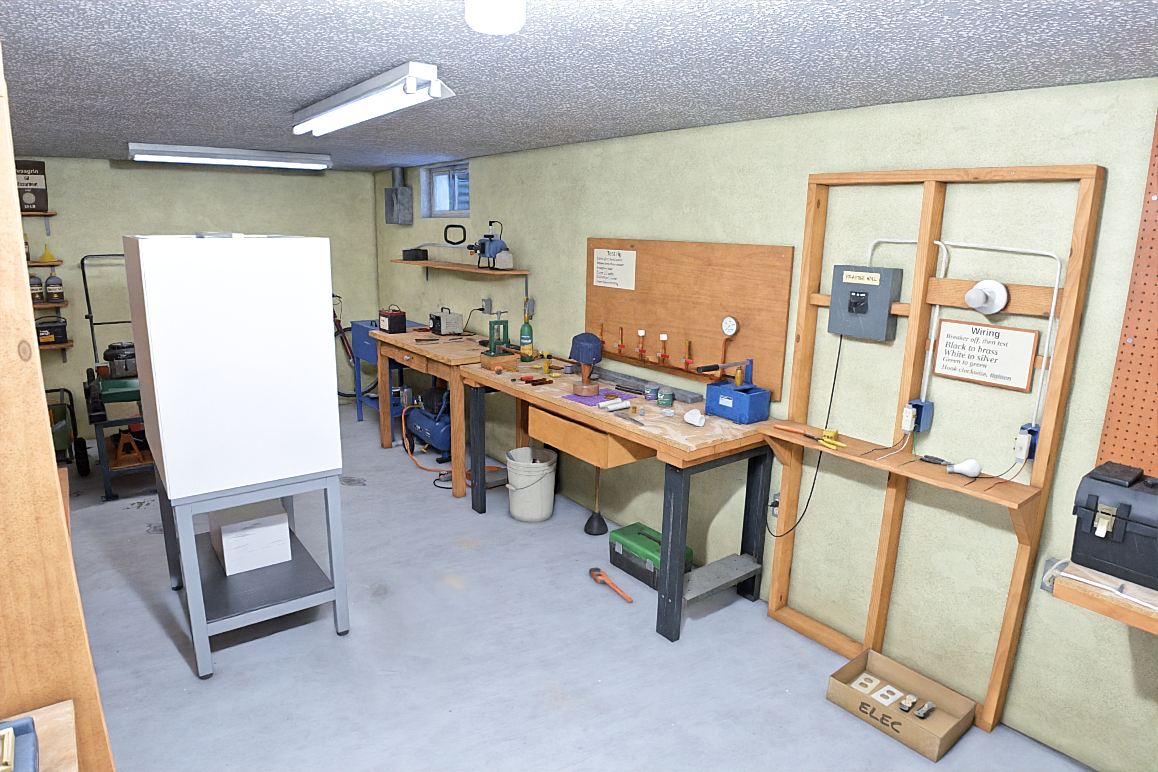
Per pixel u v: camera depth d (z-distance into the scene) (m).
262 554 2.827
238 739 2.169
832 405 2.725
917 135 2.320
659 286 3.396
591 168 3.730
